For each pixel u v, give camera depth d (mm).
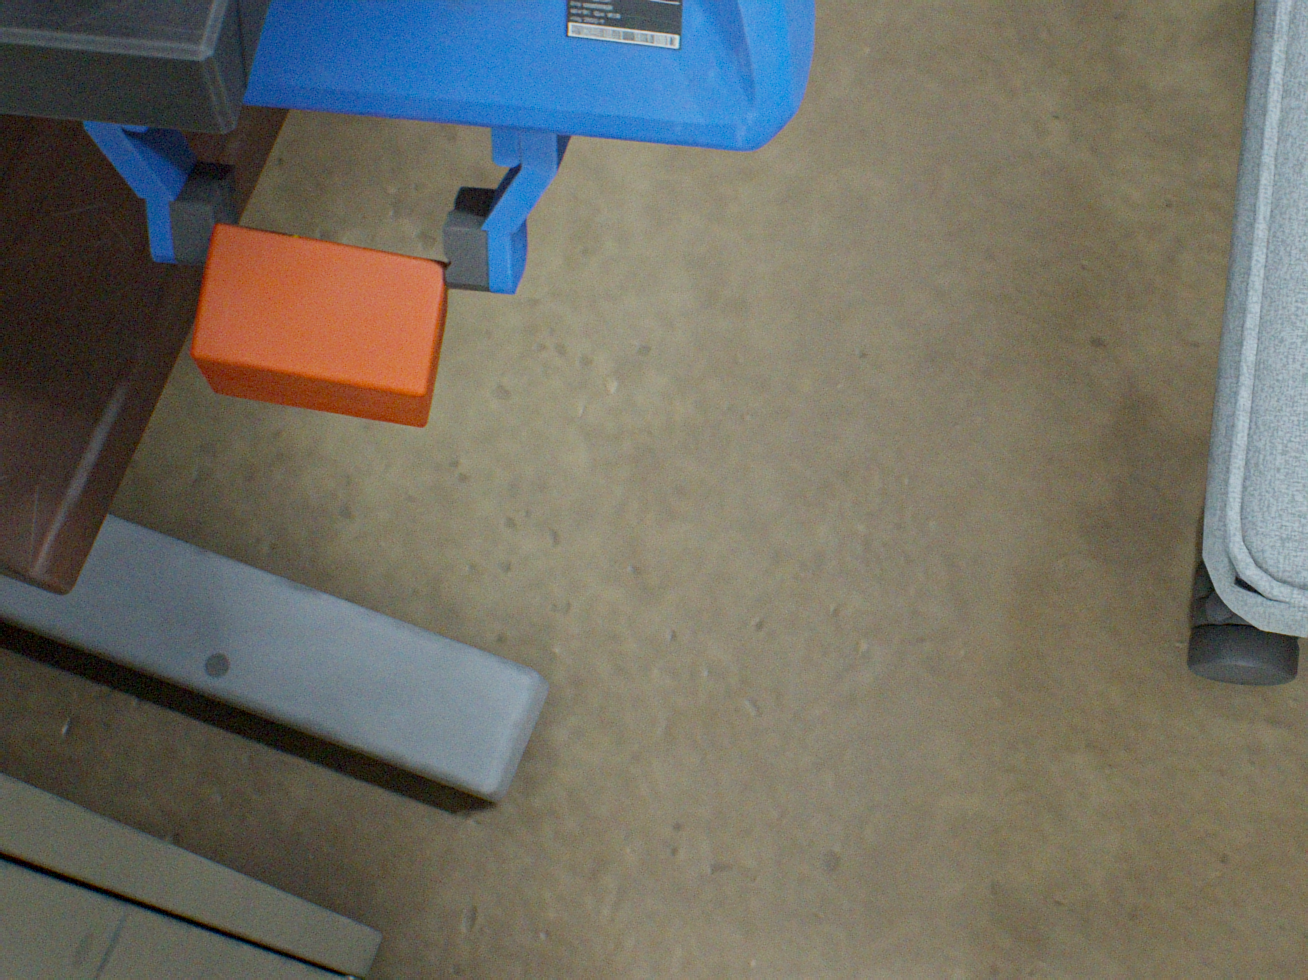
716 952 1477
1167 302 1553
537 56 670
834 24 1587
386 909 1481
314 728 1463
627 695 1506
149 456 1534
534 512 1527
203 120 549
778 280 1555
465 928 1479
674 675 1508
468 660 1469
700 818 1492
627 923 1480
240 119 794
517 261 716
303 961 1454
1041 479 1531
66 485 771
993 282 1555
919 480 1531
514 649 1511
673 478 1531
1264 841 1489
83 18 536
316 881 1484
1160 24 1588
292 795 1494
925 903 1482
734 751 1499
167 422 1538
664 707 1504
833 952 1477
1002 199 1565
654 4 663
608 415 1539
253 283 704
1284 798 1494
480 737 1460
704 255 1558
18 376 777
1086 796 1494
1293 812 1492
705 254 1558
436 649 1470
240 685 1466
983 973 1474
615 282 1555
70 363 778
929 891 1483
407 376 709
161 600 1476
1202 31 1587
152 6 538
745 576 1520
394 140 1573
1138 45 1585
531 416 1539
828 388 1542
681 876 1485
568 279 1555
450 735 1461
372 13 667
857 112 1576
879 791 1495
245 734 1501
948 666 1509
